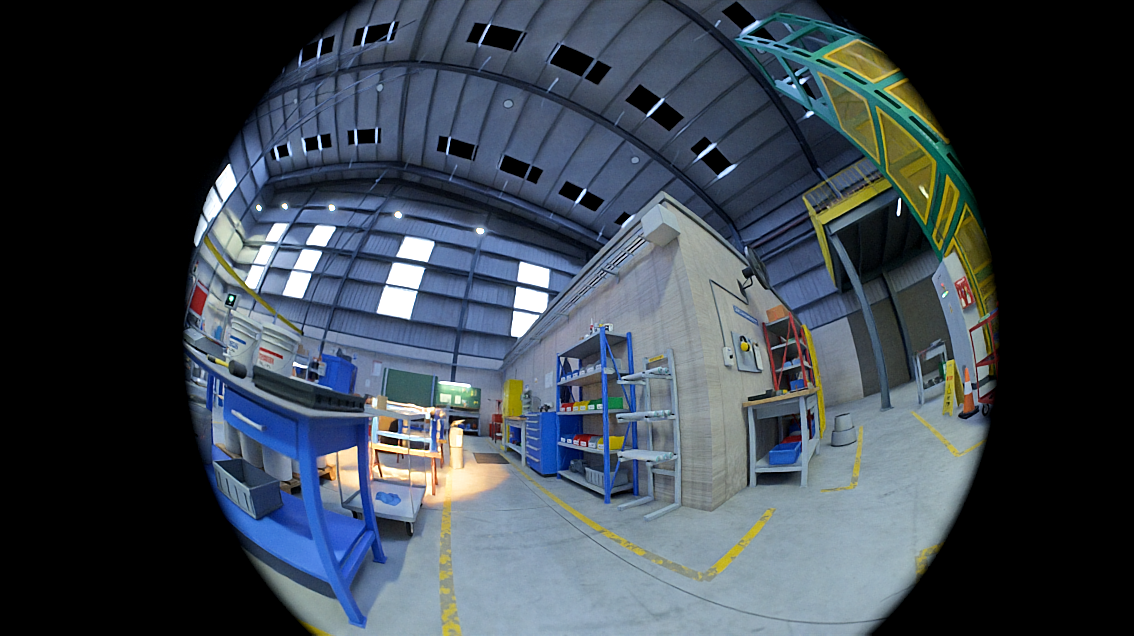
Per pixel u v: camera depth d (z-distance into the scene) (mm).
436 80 4143
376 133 5183
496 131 7305
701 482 1525
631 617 440
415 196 9242
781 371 2579
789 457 1414
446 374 8188
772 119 4865
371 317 7030
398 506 910
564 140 7983
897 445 704
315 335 5084
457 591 481
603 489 2012
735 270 3000
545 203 11486
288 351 426
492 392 8996
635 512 1609
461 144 7657
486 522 1292
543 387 4870
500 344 9987
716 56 3265
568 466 2788
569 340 4078
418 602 311
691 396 1823
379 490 1013
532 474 2980
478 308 9893
